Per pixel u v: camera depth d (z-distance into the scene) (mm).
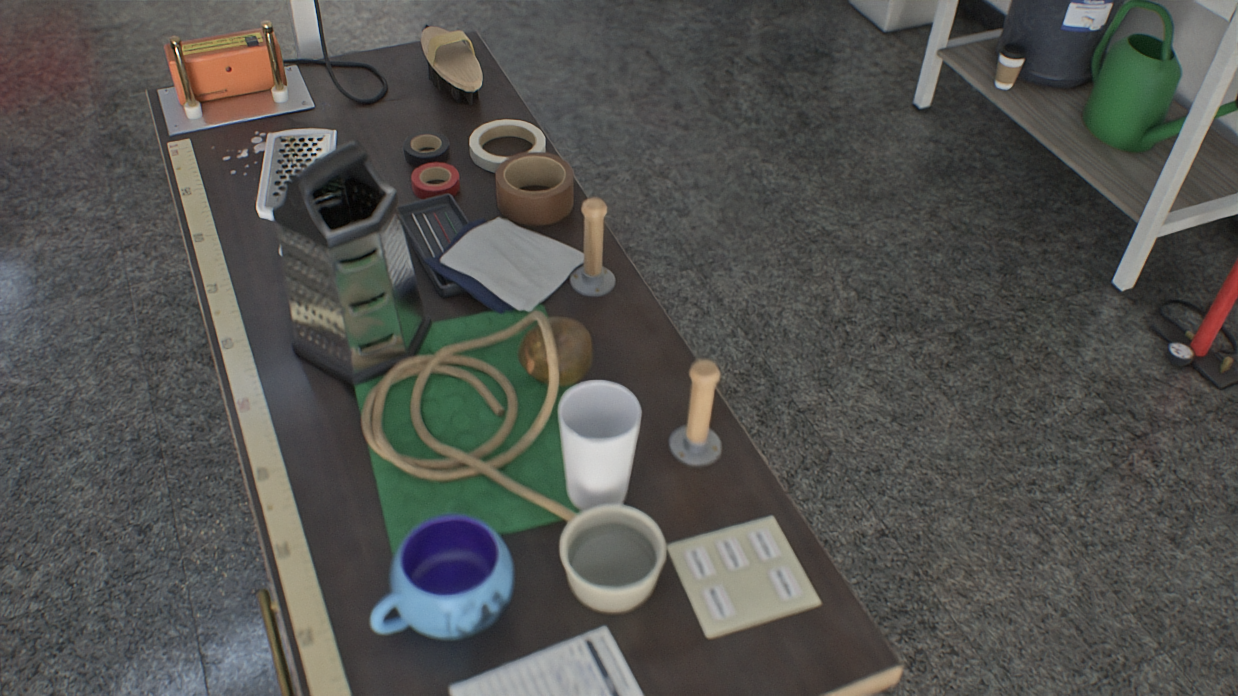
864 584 2085
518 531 1095
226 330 1273
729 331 2557
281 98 1599
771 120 3177
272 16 3498
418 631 1013
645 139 3089
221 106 1591
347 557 1067
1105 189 2657
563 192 1415
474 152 1511
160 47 3346
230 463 2238
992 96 2938
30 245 2688
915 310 2628
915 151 3091
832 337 2554
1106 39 2805
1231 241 2854
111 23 3436
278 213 1127
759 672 995
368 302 1320
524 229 1423
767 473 1156
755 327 2569
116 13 3479
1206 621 2053
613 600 1012
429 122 1589
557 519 1103
